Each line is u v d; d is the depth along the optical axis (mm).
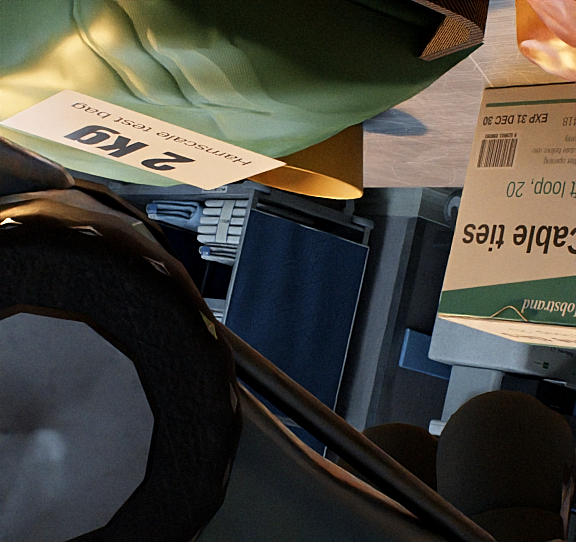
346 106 506
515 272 578
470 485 167
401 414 5801
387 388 5754
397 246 5857
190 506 88
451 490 169
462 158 757
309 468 97
